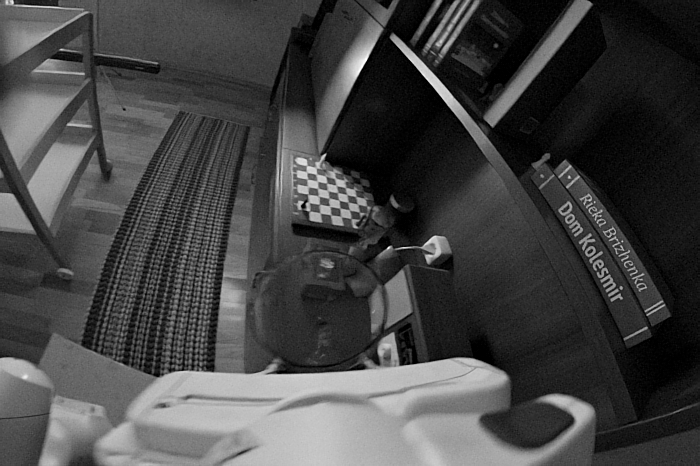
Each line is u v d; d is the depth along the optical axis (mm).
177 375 137
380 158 1033
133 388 472
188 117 1910
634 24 312
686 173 267
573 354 404
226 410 108
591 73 426
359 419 62
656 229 311
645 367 190
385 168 1077
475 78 573
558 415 61
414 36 642
